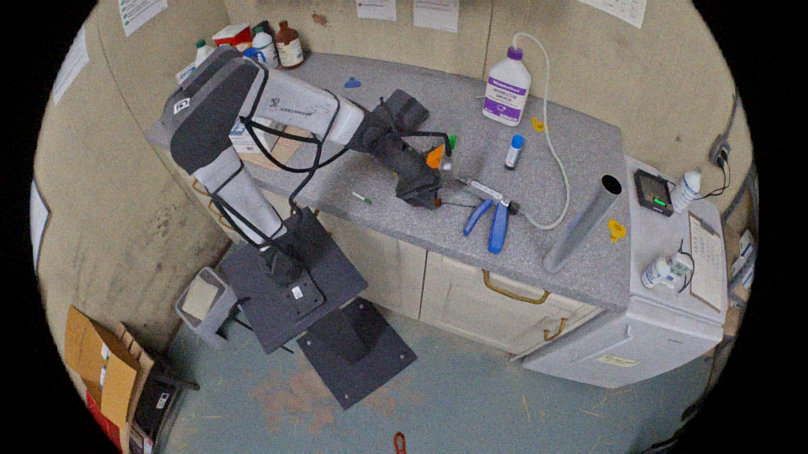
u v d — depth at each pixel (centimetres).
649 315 53.8
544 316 78.7
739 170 53.2
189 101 25.1
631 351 68.5
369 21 92.0
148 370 84.4
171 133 24.2
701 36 36.1
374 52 101.9
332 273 59.4
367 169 72.9
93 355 71.8
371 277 106.2
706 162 66.3
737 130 44.7
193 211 132.7
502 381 121.9
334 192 69.4
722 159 56.2
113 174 83.1
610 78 71.1
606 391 110.5
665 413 90.0
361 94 90.6
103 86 64.7
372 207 66.7
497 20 75.2
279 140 80.1
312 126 38.3
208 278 131.6
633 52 60.3
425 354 131.9
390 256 86.4
